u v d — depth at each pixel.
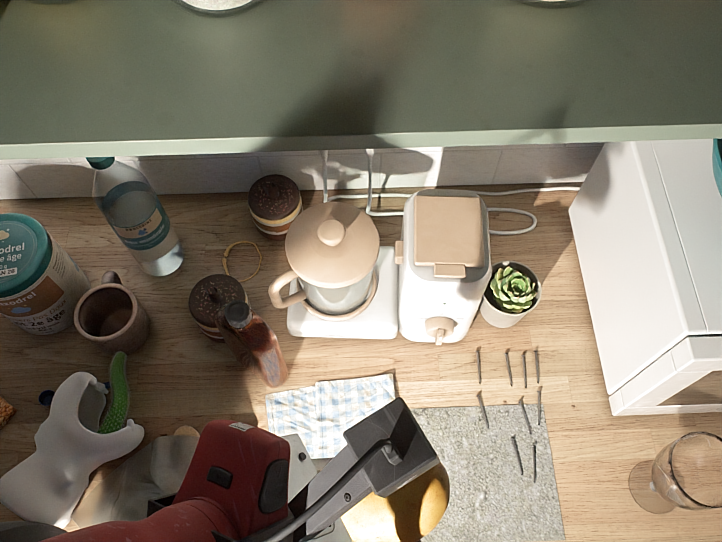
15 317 0.921
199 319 0.920
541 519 0.868
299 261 0.835
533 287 0.931
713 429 0.925
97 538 0.321
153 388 0.950
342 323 0.944
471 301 0.834
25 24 0.517
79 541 0.316
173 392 0.948
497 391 0.950
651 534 0.861
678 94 0.485
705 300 0.722
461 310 0.859
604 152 0.914
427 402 0.942
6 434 0.919
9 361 0.969
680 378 0.753
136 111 0.477
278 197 1.015
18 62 0.499
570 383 0.955
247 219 1.084
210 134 0.467
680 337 0.720
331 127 0.470
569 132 0.474
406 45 0.508
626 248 0.851
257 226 1.050
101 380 0.956
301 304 0.956
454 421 0.928
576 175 1.099
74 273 0.960
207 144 0.470
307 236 0.848
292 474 0.452
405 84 0.489
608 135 0.479
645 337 0.804
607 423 0.928
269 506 0.378
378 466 0.363
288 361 0.970
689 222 0.769
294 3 0.529
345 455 0.375
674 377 0.748
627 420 0.930
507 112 0.477
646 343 0.802
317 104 0.480
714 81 0.491
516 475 0.894
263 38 0.511
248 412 0.934
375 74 0.494
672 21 0.520
